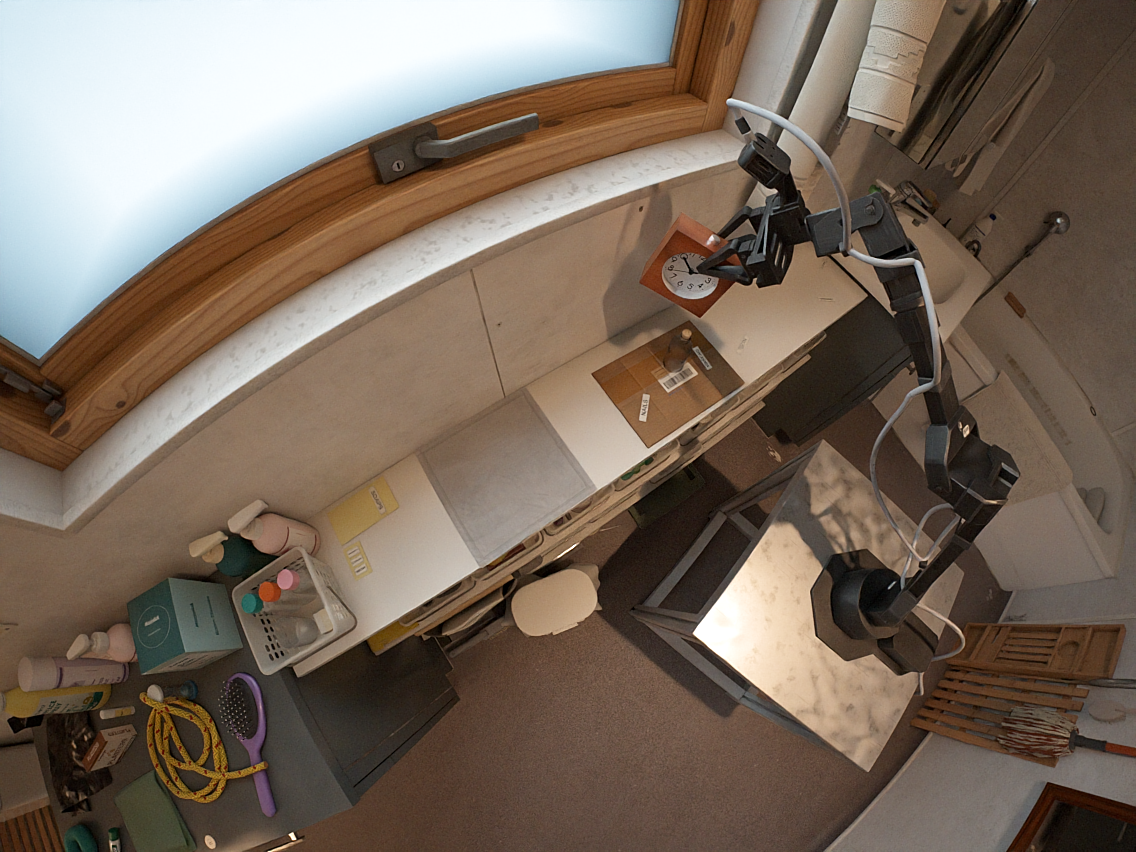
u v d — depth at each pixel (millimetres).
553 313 574
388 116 327
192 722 404
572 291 556
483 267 418
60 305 212
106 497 271
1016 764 614
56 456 253
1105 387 967
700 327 771
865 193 906
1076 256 895
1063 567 958
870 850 742
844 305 828
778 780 1030
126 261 245
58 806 262
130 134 175
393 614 542
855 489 721
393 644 780
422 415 578
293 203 327
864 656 584
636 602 1281
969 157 839
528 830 954
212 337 332
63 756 299
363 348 401
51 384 235
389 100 314
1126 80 438
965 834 560
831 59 334
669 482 1429
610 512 1265
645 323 767
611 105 453
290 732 428
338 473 552
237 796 368
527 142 402
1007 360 1332
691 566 1334
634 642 1227
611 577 1310
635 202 470
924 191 1159
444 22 274
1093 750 443
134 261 252
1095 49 464
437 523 602
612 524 1381
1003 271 1223
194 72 179
